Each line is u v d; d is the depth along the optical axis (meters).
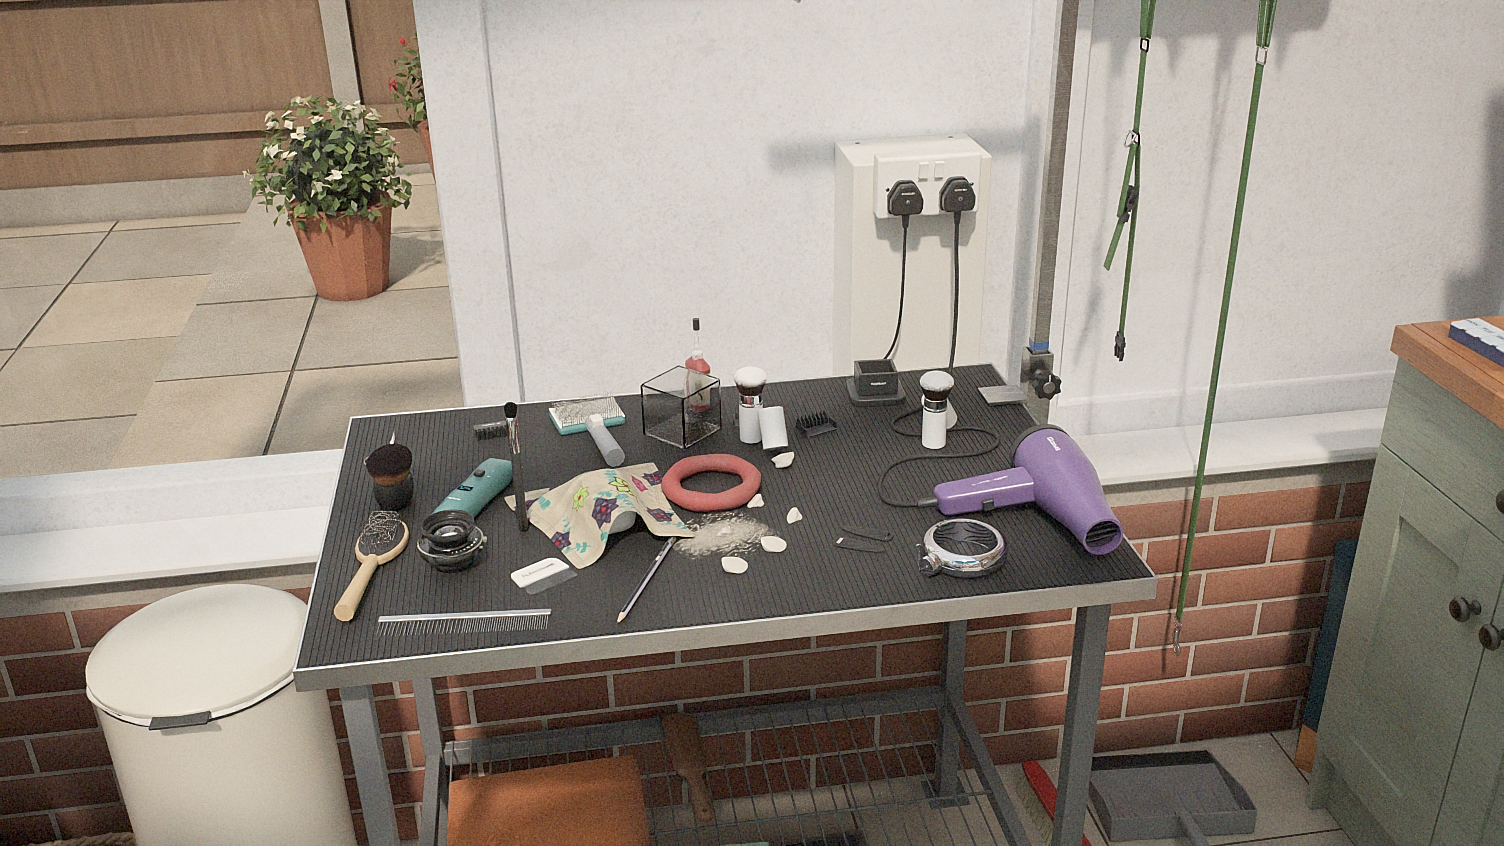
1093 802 2.354
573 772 2.062
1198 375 2.290
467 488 1.690
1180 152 2.104
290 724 1.798
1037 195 2.082
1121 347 2.007
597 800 2.007
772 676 2.274
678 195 2.013
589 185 1.986
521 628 1.485
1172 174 2.119
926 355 2.052
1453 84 2.123
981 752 2.140
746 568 1.577
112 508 2.083
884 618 1.512
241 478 2.095
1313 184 2.163
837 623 1.505
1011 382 2.222
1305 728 2.389
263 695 1.742
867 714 2.267
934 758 2.411
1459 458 1.827
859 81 1.978
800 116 1.988
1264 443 2.245
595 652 1.473
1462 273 2.279
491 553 1.622
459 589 1.555
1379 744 2.087
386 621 1.500
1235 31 2.030
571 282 2.048
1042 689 2.377
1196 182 2.131
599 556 1.597
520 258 2.020
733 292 2.095
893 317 2.015
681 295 2.085
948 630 2.213
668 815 2.354
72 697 2.090
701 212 2.030
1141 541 2.272
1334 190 2.174
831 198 2.051
